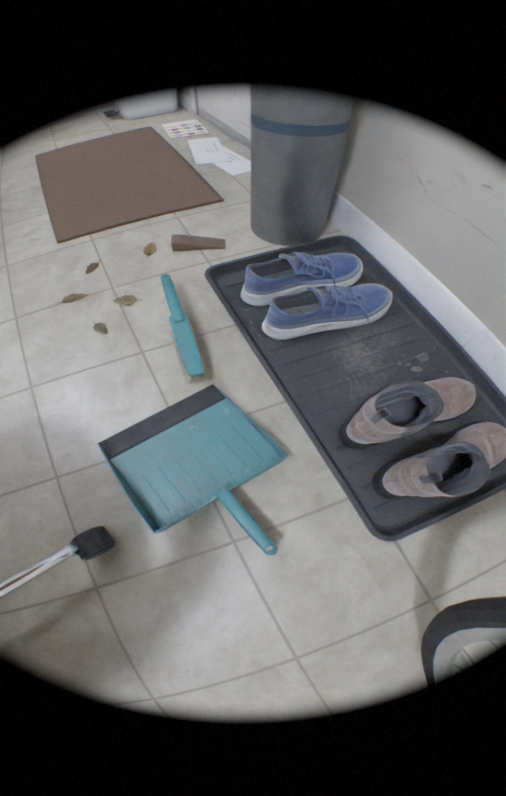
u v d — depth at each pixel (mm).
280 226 736
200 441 587
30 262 795
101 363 662
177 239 772
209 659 446
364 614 470
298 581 494
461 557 501
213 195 885
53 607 477
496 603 237
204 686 427
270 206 691
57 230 838
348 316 647
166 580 497
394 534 495
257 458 574
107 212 864
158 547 518
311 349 665
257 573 500
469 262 552
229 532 527
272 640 458
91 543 473
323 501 545
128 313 715
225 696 420
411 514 530
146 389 636
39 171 996
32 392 637
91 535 480
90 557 470
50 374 654
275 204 680
